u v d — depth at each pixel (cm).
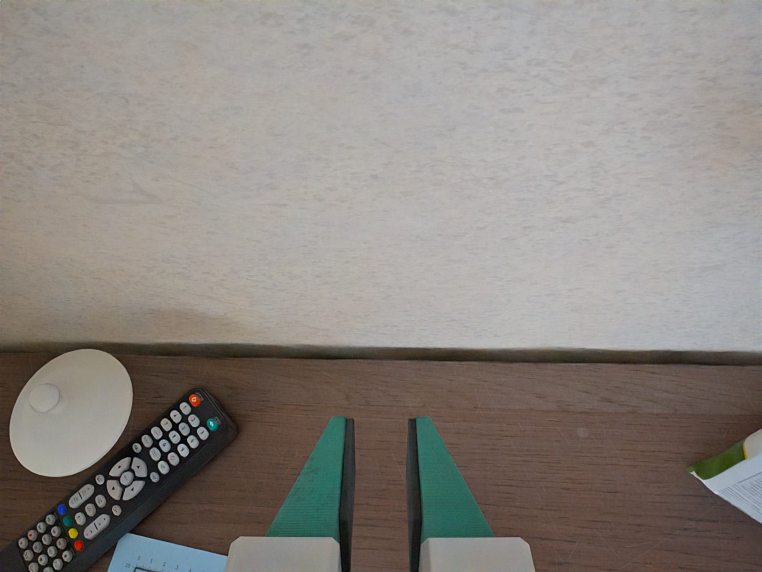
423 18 19.4
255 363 45.8
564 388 41.2
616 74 20.8
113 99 23.9
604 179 26.0
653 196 26.8
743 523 35.5
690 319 37.6
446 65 21.1
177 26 20.4
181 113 24.3
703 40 19.2
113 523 39.1
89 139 26.2
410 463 13.3
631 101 21.9
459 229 30.5
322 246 33.0
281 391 44.4
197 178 28.3
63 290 41.1
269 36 20.5
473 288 36.1
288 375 44.9
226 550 39.5
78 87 23.4
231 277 37.3
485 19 19.3
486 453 39.9
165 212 31.1
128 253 35.5
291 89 22.7
